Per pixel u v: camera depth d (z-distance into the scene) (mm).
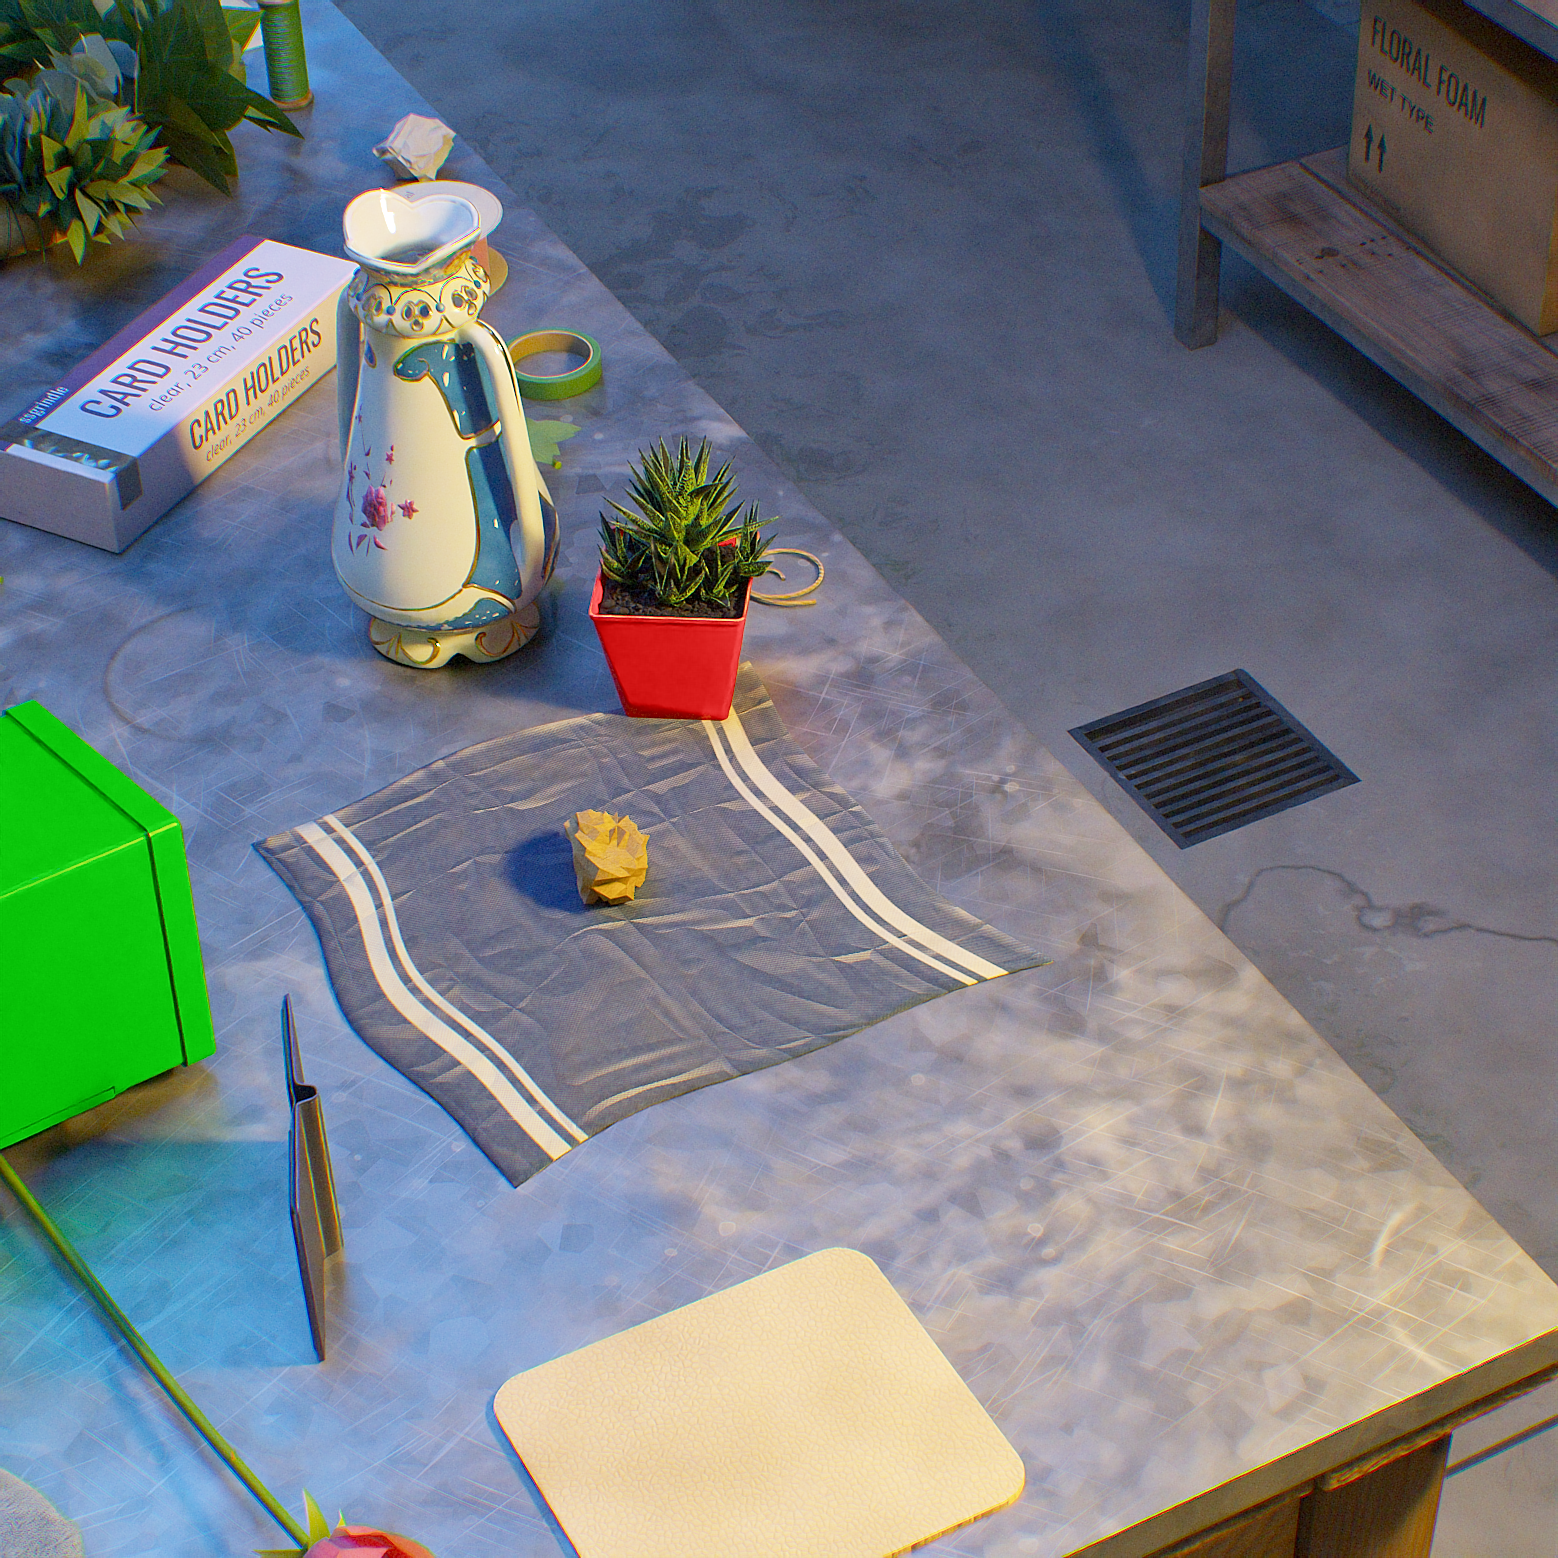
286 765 1733
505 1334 1428
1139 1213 1471
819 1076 1544
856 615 1819
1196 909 1626
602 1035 1568
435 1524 1350
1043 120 4108
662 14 4361
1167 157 4027
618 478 1928
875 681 1773
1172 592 3341
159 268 2130
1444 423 3563
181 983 1514
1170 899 1632
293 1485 1367
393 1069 1556
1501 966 2903
